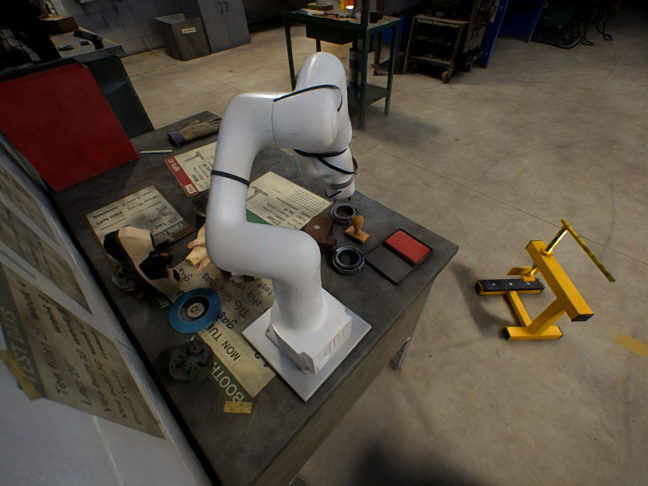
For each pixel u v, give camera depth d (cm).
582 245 105.5
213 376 56.8
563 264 163.8
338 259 73.0
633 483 99.1
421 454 108.1
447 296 153.0
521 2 425.9
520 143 251.7
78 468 22.7
